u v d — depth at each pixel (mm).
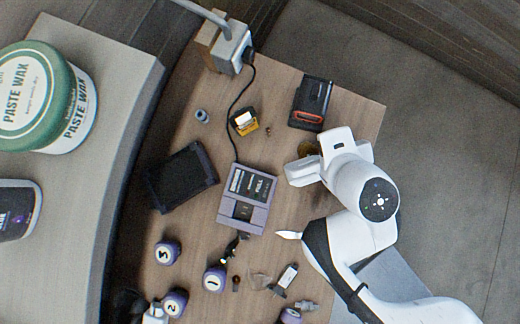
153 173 462
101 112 183
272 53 1415
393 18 1648
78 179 163
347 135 522
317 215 731
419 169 1893
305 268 697
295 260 685
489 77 2092
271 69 682
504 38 1621
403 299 990
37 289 117
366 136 827
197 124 568
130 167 450
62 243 144
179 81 539
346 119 797
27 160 124
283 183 688
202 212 562
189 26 526
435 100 2001
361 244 461
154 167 462
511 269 2278
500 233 2237
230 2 704
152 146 496
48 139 119
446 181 2000
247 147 640
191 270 527
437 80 2023
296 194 705
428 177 1925
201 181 530
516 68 1895
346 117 797
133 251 443
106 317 370
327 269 410
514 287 2285
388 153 1783
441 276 1916
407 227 1812
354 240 453
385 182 435
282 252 668
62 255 142
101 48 178
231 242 589
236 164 574
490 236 2179
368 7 1578
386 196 435
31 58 97
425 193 1904
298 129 719
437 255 1914
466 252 2046
